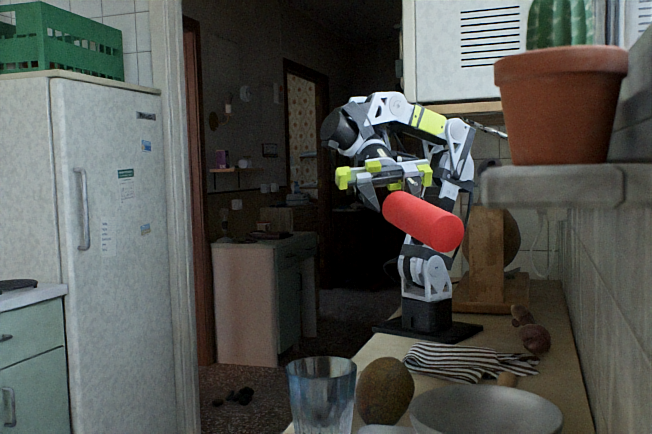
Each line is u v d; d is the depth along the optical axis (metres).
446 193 1.195
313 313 4.476
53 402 1.847
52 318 1.844
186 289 2.482
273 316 3.797
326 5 5.365
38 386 1.791
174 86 2.401
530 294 1.539
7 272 1.970
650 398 0.411
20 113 1.901
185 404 2.481
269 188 4.680
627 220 0.511
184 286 2.468
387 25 6.186
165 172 2.405
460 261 2.084
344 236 6.229
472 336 1.176
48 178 1.889
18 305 1.693
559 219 1.440
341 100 6.583
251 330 3.851
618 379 0.566
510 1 1.284
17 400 1.719
